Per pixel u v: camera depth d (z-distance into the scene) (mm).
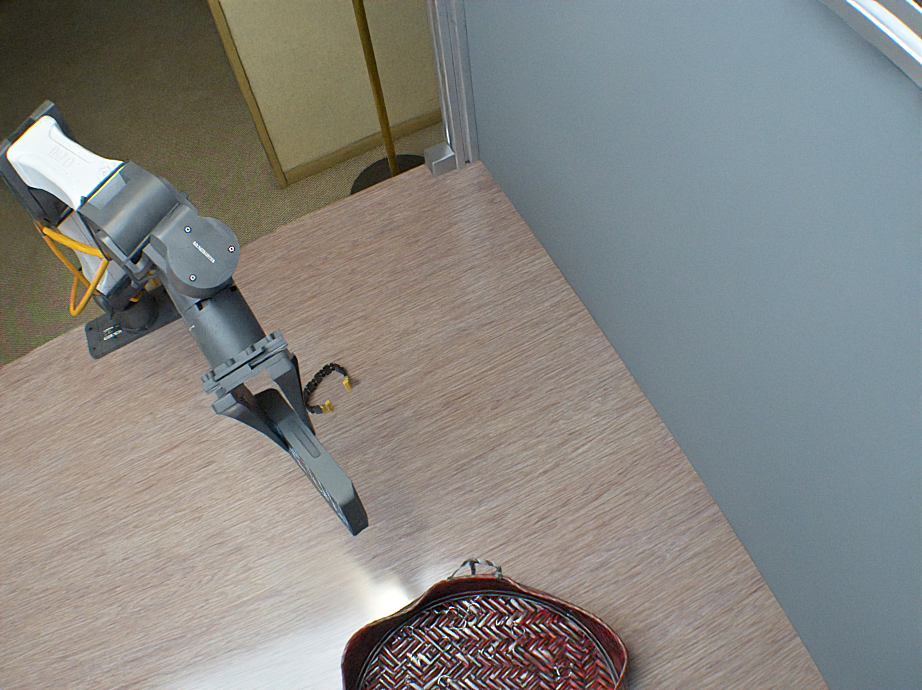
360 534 921
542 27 765
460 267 1110
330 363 1027
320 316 1089
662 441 946
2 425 1044
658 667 802
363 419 1001
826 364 554
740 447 768
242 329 629
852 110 405
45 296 2168
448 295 1087
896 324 451
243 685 830
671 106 609
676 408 897
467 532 911
